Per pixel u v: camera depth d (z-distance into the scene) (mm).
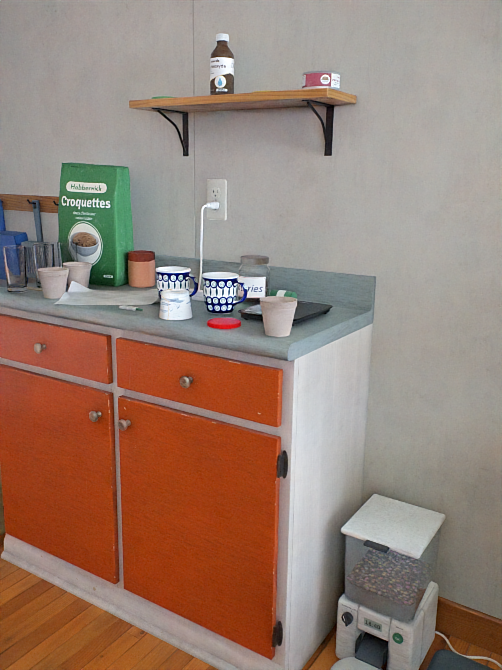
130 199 1892
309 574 1510
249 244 1792
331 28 1546
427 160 1482
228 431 1395
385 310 1609
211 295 1509
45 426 1744
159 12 1807
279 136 1677
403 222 1540
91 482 1683
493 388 1500
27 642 1629
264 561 1410
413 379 1604
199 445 1449
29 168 2225
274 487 1355
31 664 1558
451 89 1425
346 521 1670
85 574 1799
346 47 1535
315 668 1556
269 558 1400
